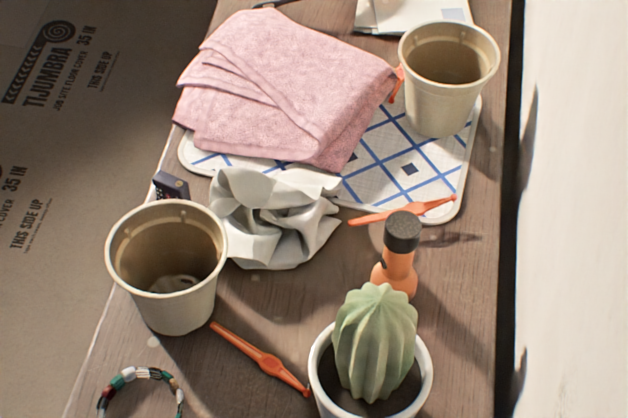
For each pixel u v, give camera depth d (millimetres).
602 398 450
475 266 764
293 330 721
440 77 873
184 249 729
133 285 712
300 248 748
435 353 709
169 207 699
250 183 757
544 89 775
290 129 830
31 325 1638
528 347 670
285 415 674
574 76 647
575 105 626
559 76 710
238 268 759
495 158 843
